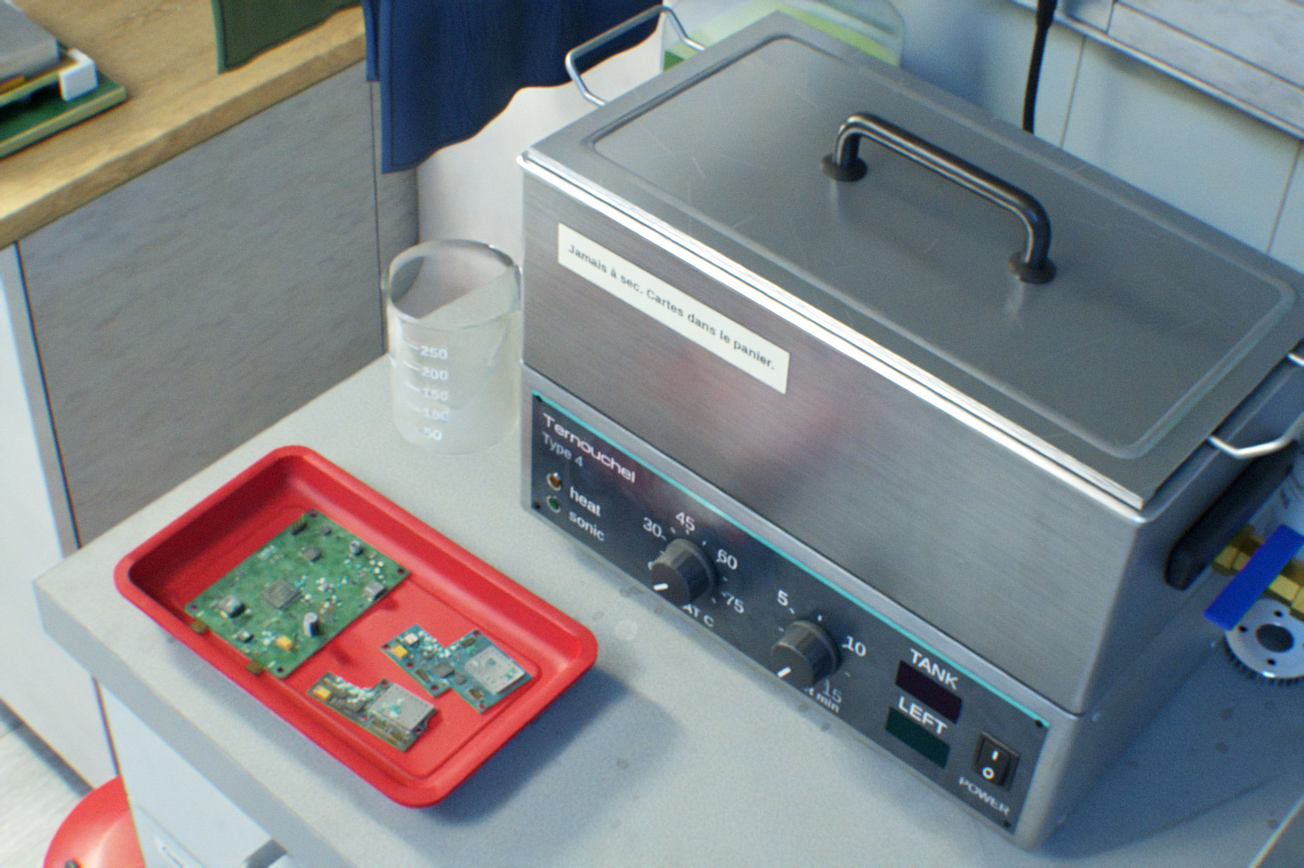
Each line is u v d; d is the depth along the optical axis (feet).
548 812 2.867
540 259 2.882
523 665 3.060
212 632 3.065
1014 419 2.407
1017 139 2.880
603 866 2.801
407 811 2.851
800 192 2.738
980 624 2.620
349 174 5.314
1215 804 2.942
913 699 2.802
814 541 2.776
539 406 3.077
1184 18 3.390
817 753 2.981
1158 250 2.696
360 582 3.161
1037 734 2.651
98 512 5.175
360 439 3.438
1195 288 2.636
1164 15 3.416
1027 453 2.393
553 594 3.194
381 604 3.136
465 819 2.848
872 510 2.654
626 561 3.132
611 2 4.098
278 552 3.198
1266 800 2.952
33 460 4.933
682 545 2.979
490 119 3.954
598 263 2.790
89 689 5.569
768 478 2.775
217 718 2.954
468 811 2.859
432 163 5.481
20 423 4.867
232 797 2.980
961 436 2.462
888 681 2.821
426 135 3.816
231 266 5.120
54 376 4.789
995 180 2.603
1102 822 2.908
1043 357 2.501
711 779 2.932
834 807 2.906
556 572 3.231
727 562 2.944
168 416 5.215
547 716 3.003
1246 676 3.133
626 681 3.066
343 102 5.145
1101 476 2.341
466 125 3.885
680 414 2.840
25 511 5.176
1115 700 2.700
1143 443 2.384
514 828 2.842
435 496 3.345
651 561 3.083
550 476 3.158
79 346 4.809
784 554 2.837
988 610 2.594
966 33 3.934
